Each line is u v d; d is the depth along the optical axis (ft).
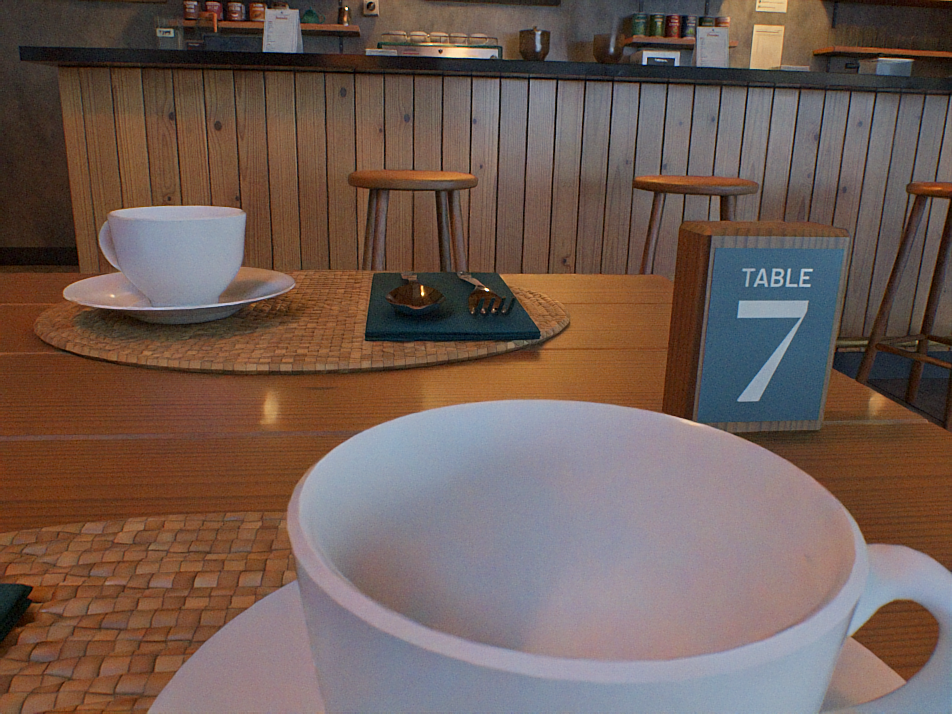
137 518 0.817
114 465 0.989
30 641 0.623
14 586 0.650
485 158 8.433
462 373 1.405
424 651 0.281
